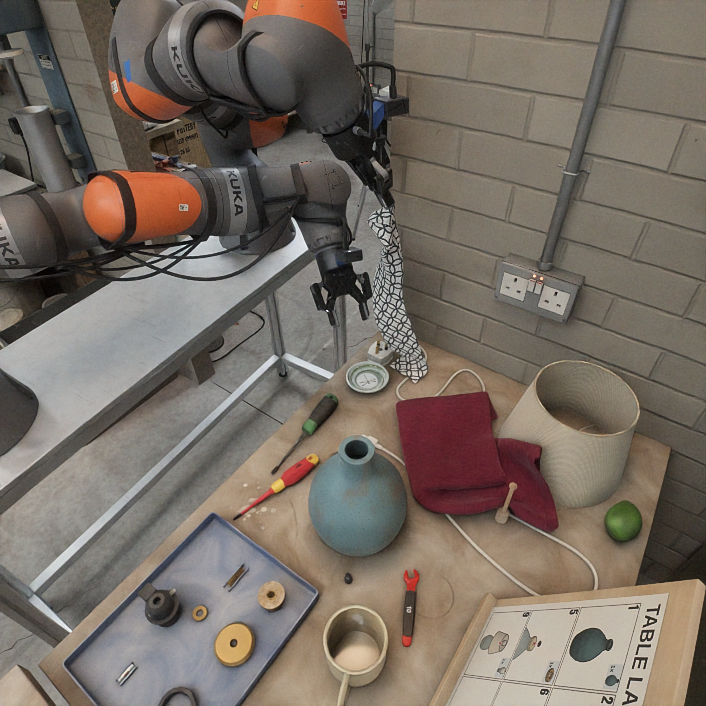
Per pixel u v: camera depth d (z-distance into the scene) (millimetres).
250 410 2121
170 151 2384
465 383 1076
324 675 661
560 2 643
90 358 1093
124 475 1876
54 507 1771
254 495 874
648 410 932
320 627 708
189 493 1817
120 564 1612
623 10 596
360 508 681
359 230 3306
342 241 1033
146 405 2147
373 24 3843
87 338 1146
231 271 1353
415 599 736
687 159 662
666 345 836
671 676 399
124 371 1061
